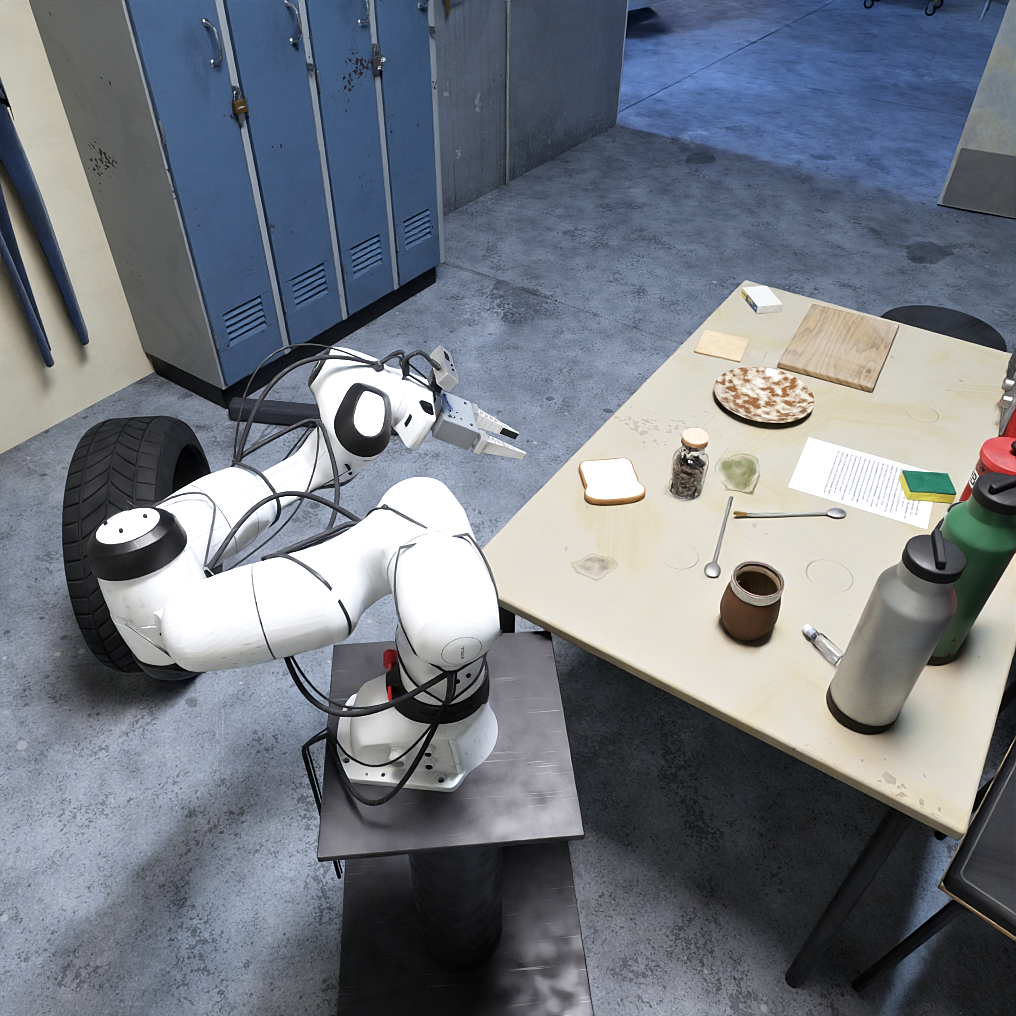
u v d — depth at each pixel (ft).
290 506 8.429
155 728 6.501
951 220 13.747
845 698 3.655
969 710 3.799
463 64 12.692
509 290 11.864
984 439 5.315
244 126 8.188
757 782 6.185
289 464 4.148
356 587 3.023
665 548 4.567
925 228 13.507
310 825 5.918
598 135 16.746
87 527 5.617
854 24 23.863
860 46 22.040
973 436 5.338
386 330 11.021
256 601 2.893
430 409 4.170
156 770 6.232
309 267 9.642
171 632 2.861
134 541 2.929
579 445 9.201
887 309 11.512
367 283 10.574
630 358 10.539
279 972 5.202
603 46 15.691
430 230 11.203
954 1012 5.056
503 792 3.639
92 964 5.231
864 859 4.072
